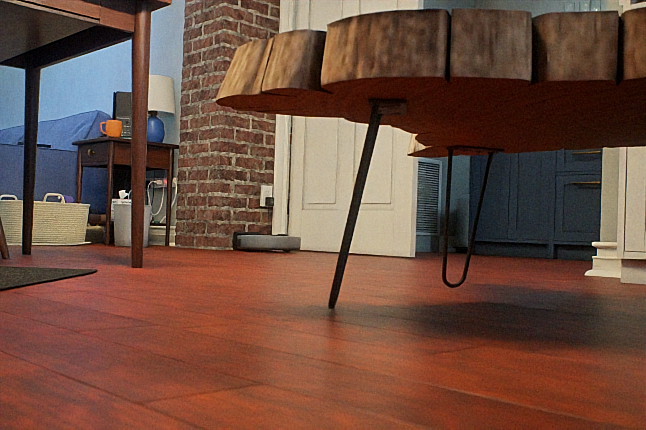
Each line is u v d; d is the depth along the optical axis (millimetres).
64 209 3737
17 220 3581
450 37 907
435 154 1708
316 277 1836
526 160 4415
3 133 5755
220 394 513
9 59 2459
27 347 675
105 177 4593
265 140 4029
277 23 4076
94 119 4683
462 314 1092
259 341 761
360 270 2249
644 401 539
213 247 3816
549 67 871
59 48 2349
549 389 570
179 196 4067
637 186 2050
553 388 574
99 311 973
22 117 5932
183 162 4052
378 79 896
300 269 2184
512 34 872
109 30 2107
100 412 453
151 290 1308
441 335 855
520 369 652
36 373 562
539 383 592
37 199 4292
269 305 1123
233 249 3853
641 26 845
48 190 4336
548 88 914
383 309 1123
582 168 4146
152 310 1003
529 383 591
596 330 955
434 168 5151
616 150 2431
